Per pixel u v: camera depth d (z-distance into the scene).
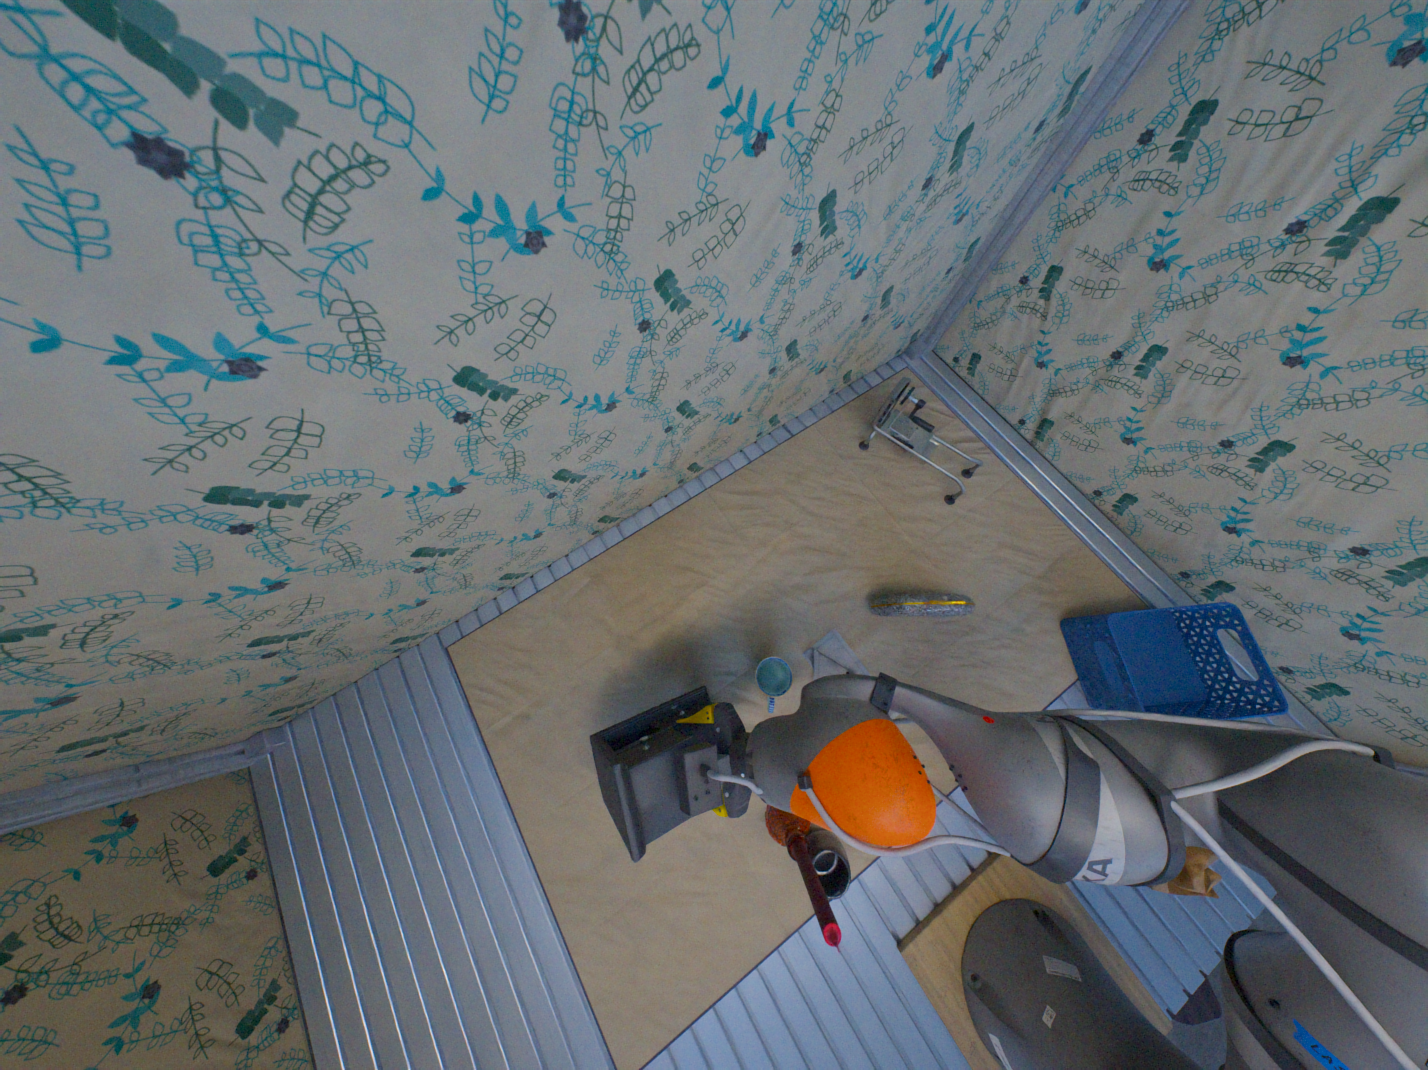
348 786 0.739
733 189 0.381
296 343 0.284
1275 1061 0.309
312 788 0.738
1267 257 0.536
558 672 0.802
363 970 0.652
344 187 0.235
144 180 0.195
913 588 0.854
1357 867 0.269
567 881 0.689
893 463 0.954
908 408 1.006
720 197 0.380
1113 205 0.634
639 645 0.819
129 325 0.231
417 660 0.812
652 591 0.855
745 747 0.494
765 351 0.658
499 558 0.721
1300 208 0.496
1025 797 0.336
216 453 0.313
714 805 0.450
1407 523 0.555
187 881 0.607
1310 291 0.522
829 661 0.794
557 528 0.755
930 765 0.744
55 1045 0.451
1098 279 0.698
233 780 0.722
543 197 0.297
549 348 0.410
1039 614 0.834
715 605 0.845
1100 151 0.614
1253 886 0.291
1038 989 0.549
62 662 0.387
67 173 0.182
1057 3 0.419
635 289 0.411
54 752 0.481
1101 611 0.835
